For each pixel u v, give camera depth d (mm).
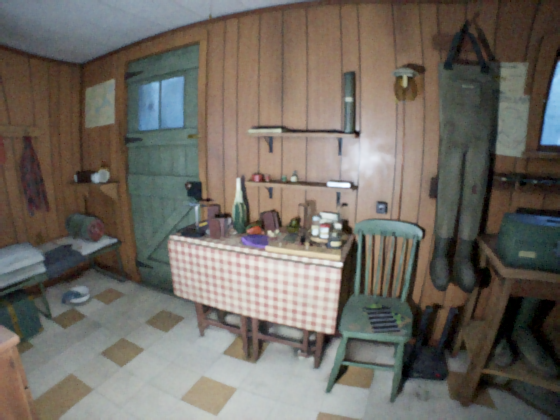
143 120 2351
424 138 1443
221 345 1769
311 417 1194
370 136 1553
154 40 1946
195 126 1972
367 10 1388
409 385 1340
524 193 1268
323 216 1652
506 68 1179
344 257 1366
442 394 1231
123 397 1215
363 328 1266
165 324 1947
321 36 1523
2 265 1484
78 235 2226
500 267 999
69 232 2289
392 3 1325
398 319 1308
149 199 2274
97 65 2239
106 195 2470
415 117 1438
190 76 1910
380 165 1565
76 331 1685
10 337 575
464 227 1261
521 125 1205
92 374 1331
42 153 2102
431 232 1526
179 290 1689
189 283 1642
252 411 1236
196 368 1532
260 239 1577
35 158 1957
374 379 1430
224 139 1888
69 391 1195
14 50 1774
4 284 1421
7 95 1771
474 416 1088
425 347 1557
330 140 1641
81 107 2417
